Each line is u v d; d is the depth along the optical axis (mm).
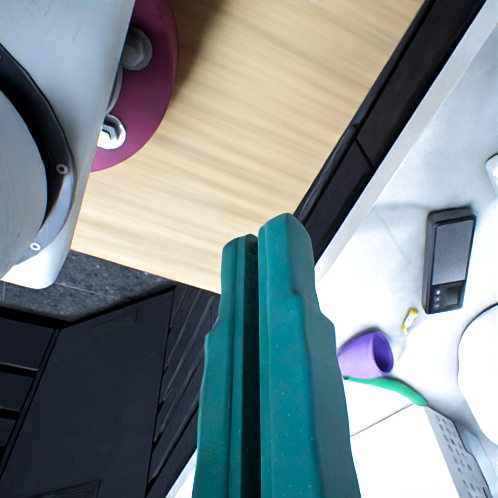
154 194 386
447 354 477
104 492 1057
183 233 414
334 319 434
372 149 421
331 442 90
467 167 332
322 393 95
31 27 136
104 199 387
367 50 317
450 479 456
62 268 1610
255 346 117
